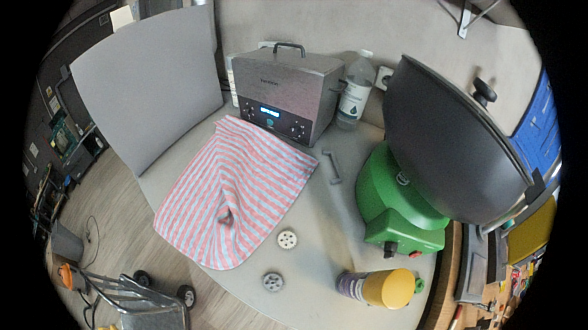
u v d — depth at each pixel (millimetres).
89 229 615
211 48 378
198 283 745
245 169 357
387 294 94
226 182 291
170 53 270
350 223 300
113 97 179
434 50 242
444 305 110
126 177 1207
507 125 150
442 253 242
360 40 358
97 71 106
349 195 344
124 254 680
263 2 377
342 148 441
